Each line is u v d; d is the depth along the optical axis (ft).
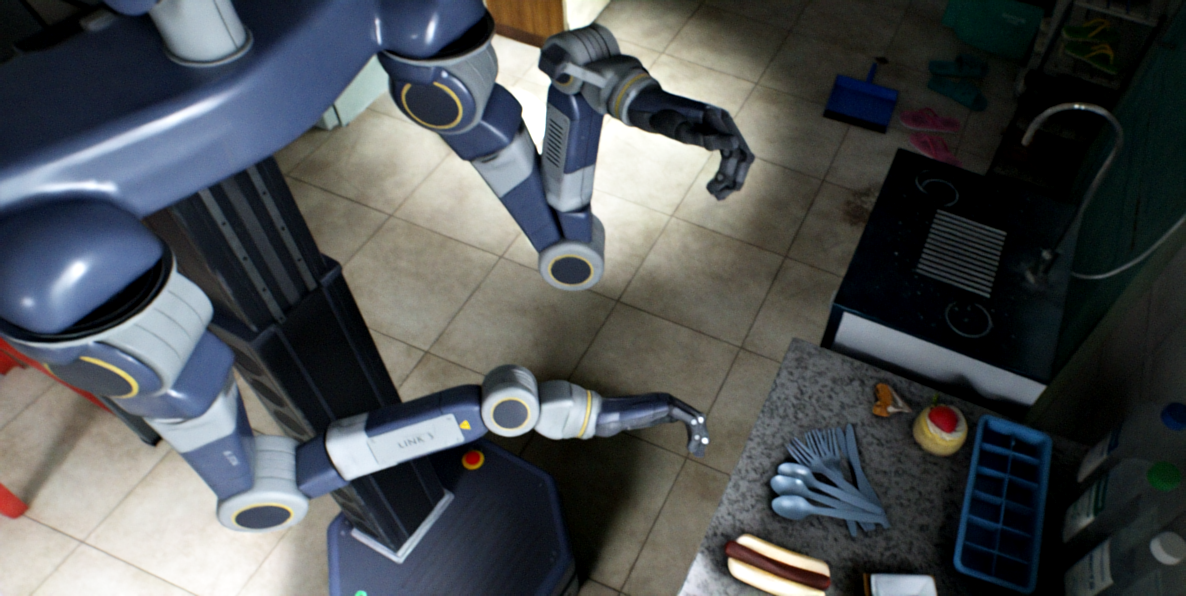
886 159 9.474
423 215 8.343
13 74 2.106
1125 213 6.421
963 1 10.728
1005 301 4.326
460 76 2.804
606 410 3.125
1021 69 10.350
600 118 3.126
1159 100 6.681
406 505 5.211
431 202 8.458
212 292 3.232
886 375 4.306
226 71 2.190
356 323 3.912
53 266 1.882
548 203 3.367
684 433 7.126
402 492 5.085
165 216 2.837
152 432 6.531
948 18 11.099
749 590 3.568
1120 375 4.971
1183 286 4.514
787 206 8.876
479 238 8.227
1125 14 7.430
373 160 8.742
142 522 6.249
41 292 1.879
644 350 7.602
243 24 2.305
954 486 3.955
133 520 6.252
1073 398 5.749
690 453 7.017
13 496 6.106
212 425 2.497
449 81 2.793
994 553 3.679
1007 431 4.087
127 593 5.938
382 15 2.620
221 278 3.075
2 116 2.016
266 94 2.269
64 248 1.898
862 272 4.357
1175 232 5.068
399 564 5.423
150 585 5.983
